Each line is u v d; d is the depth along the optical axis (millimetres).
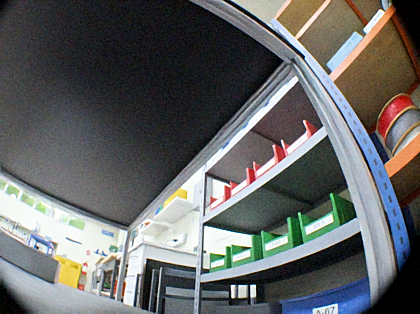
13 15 348
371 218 179
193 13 405
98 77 530
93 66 504
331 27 873
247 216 1134
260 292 1037
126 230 1296
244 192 922
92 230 6076
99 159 795
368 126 822
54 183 992
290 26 1279
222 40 450
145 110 611
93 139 712
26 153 814
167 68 511
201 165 730
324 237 482
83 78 530
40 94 566
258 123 1093
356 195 207
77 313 166
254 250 753
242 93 553
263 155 1272
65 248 5154
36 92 559
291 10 1187
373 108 742
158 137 689
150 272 1063
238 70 504
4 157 870
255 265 668
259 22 408
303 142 758
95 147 743
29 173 954
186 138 686
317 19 860
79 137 708
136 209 1096
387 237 147
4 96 562
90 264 5337
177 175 831
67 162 830
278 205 1036
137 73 522
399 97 440
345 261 689
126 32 439
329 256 716
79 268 4721
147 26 429
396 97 447
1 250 511
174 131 666
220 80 529
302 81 384
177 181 810
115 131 678
